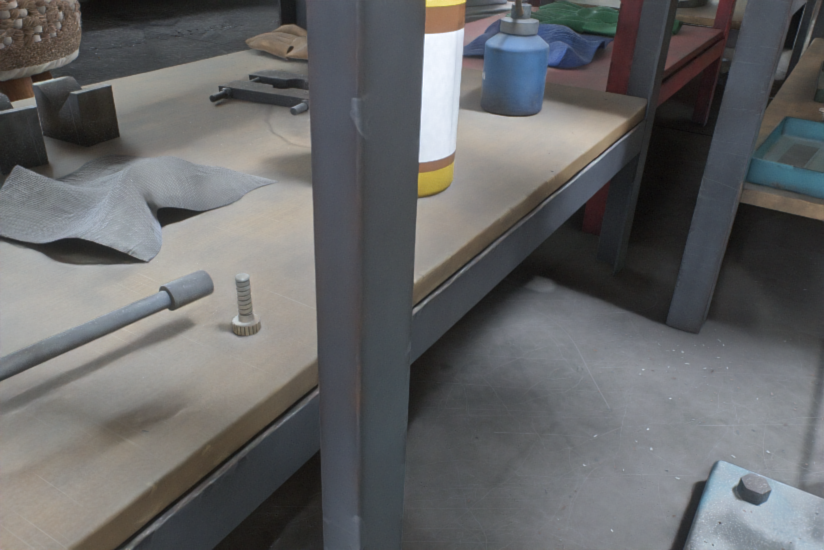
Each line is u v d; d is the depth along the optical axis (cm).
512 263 59.5
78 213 51.6
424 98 53.8
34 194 52.5
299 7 112.0
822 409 73.8
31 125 59.8
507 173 63.9
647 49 86.9
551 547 57.1
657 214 117.2
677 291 84.5
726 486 59.3
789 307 92.0
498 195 59.3
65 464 30.7
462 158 67.0
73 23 117.5
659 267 100.6
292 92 80.6
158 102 79.7
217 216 53.6
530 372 77.6
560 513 60.2
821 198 77.4
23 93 114.6
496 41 77.7
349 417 29.0
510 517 59.6
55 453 31.3
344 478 30.9
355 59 21.9
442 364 78.3
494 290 93.1
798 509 57.3
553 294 92.8
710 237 79.9
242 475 34.4
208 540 33.6
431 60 52.6
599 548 57.2
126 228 47.1
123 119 73.8
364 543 32.8
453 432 68.6
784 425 71.3
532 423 70.2
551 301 91.2
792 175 78.0
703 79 161.2
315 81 23.1
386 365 29.4
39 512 28.4
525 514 60.0
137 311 36.0
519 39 76.7
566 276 97.2
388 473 32.8
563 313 88.7
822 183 76.6
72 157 63.5
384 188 25.2
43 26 110.5
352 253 25.3
